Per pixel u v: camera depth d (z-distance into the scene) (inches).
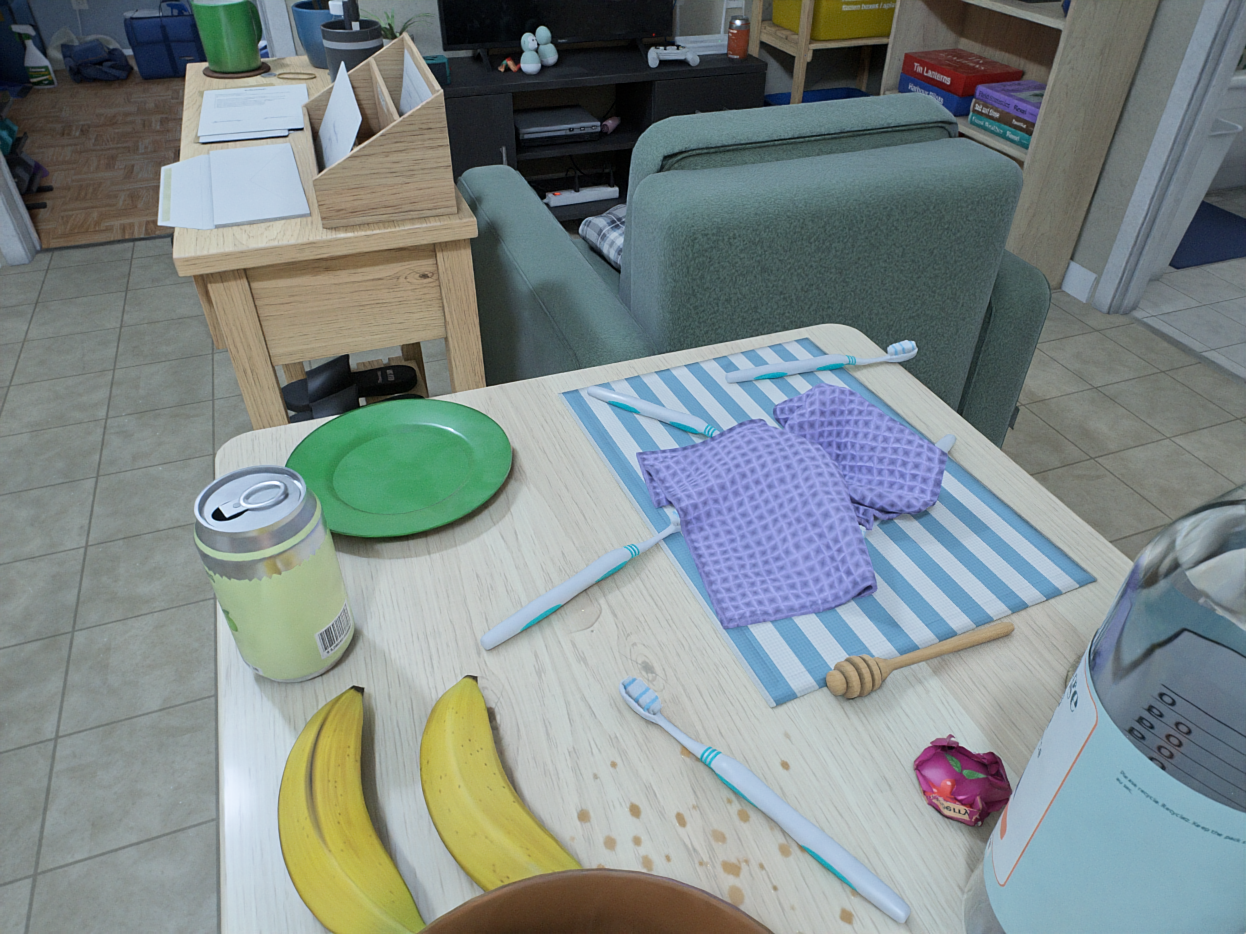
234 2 52.39
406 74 40.35
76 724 52.87
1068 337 93.57
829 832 17.48
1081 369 88.35
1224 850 10.55
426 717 19.45
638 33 106.60
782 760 18.76
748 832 17.45
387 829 17.34
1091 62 85.15
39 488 70.33
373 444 27.11
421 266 37.46
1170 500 72.01
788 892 16.51
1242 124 123.83
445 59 93.60
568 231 113.24
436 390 82.88
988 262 48.12
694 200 40.33
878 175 43.36
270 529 17.38
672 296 42.33
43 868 45.85
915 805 17.99
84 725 52.83
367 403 65.27
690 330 43.35
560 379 30.68
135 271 101.62
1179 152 86.86
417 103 37.57
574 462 26.92
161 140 138.68
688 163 43.27
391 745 18.86
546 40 100.20
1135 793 10.97
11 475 71.56
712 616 21.90
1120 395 84.62
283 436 27.68
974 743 19.20
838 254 43.93
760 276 42.81
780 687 20.20
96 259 103.96
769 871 16.82
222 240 33.74
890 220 43.88
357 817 16.30
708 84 104.81
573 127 104.77
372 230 34.78
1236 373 88.35
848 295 45.77
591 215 110.06
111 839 47.19
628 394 29.86
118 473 72.05
